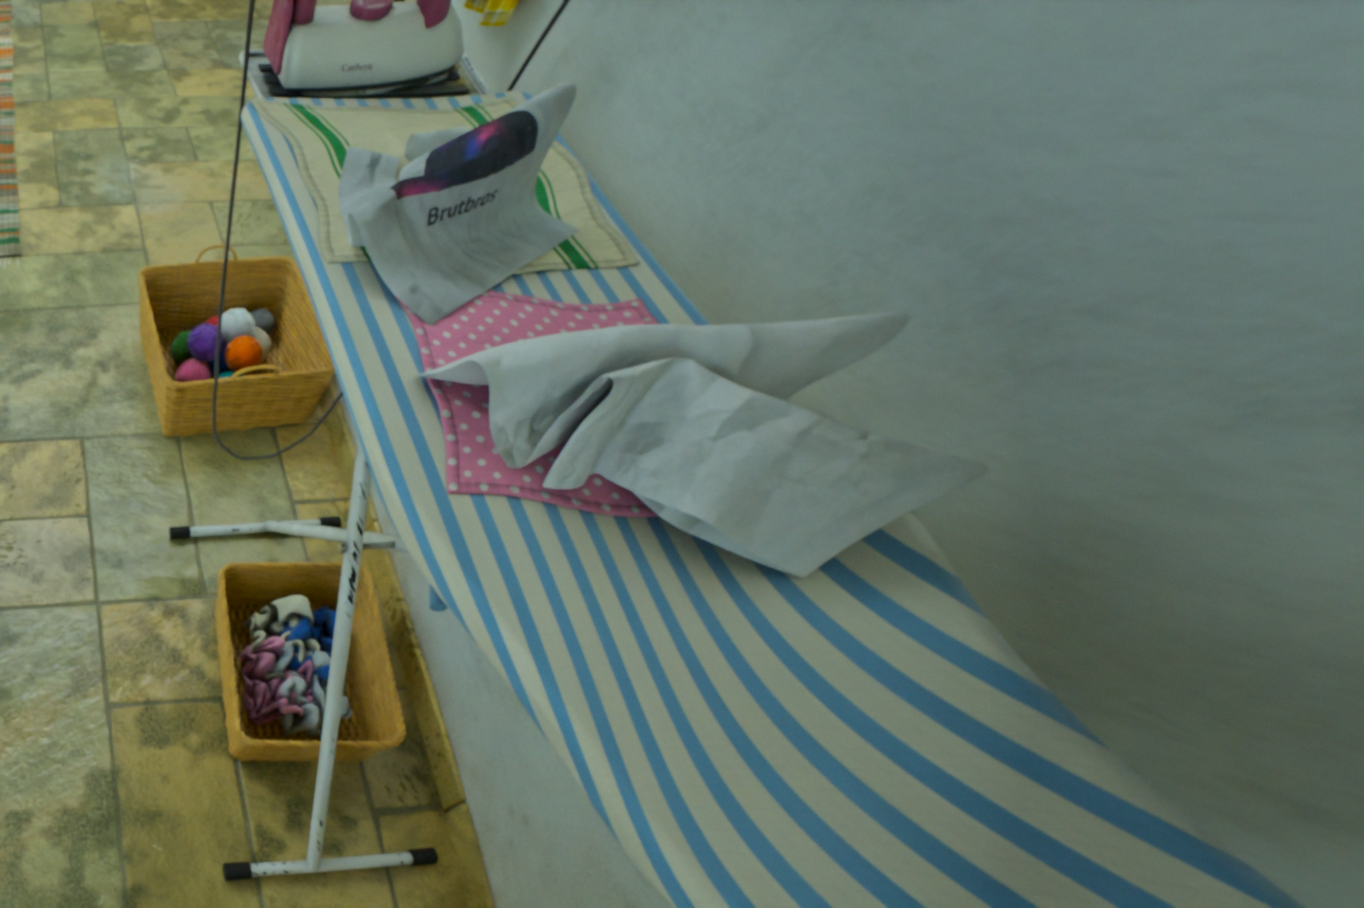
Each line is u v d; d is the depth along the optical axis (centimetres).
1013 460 57.7
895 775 44.4
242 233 210.3
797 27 70.6
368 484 94.9
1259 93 56.1
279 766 134.1
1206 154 56.4
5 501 165.0
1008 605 57.9
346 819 129.2
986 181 60.6
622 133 81.1
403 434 58.1
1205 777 55.6
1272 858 55.4
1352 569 53.0
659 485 51.0
